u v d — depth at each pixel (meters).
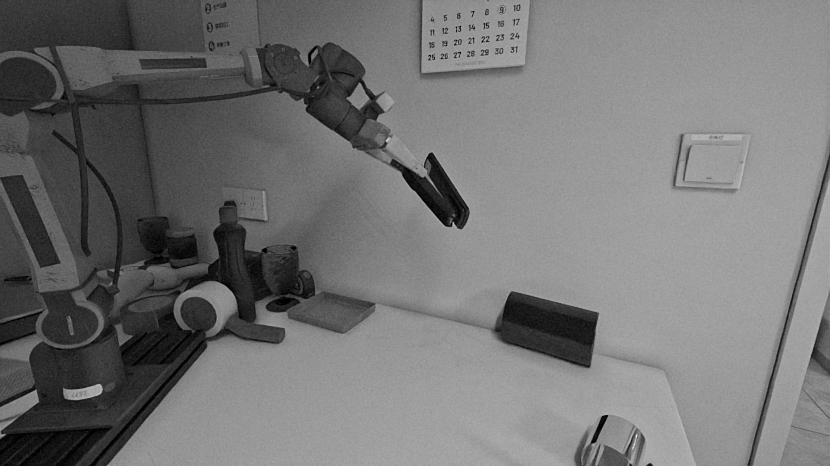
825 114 0.514
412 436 0.495
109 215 1.138
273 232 1.035
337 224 0.930
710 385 0.639
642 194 0.628
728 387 0.628
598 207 0.662
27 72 0.381
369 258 0.906
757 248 0.575
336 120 0.564
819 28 0.501
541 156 0.687
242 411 0.535
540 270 0.729
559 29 0.635
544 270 0.726
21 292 0.797
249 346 0.707
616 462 0.460
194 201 1.162
